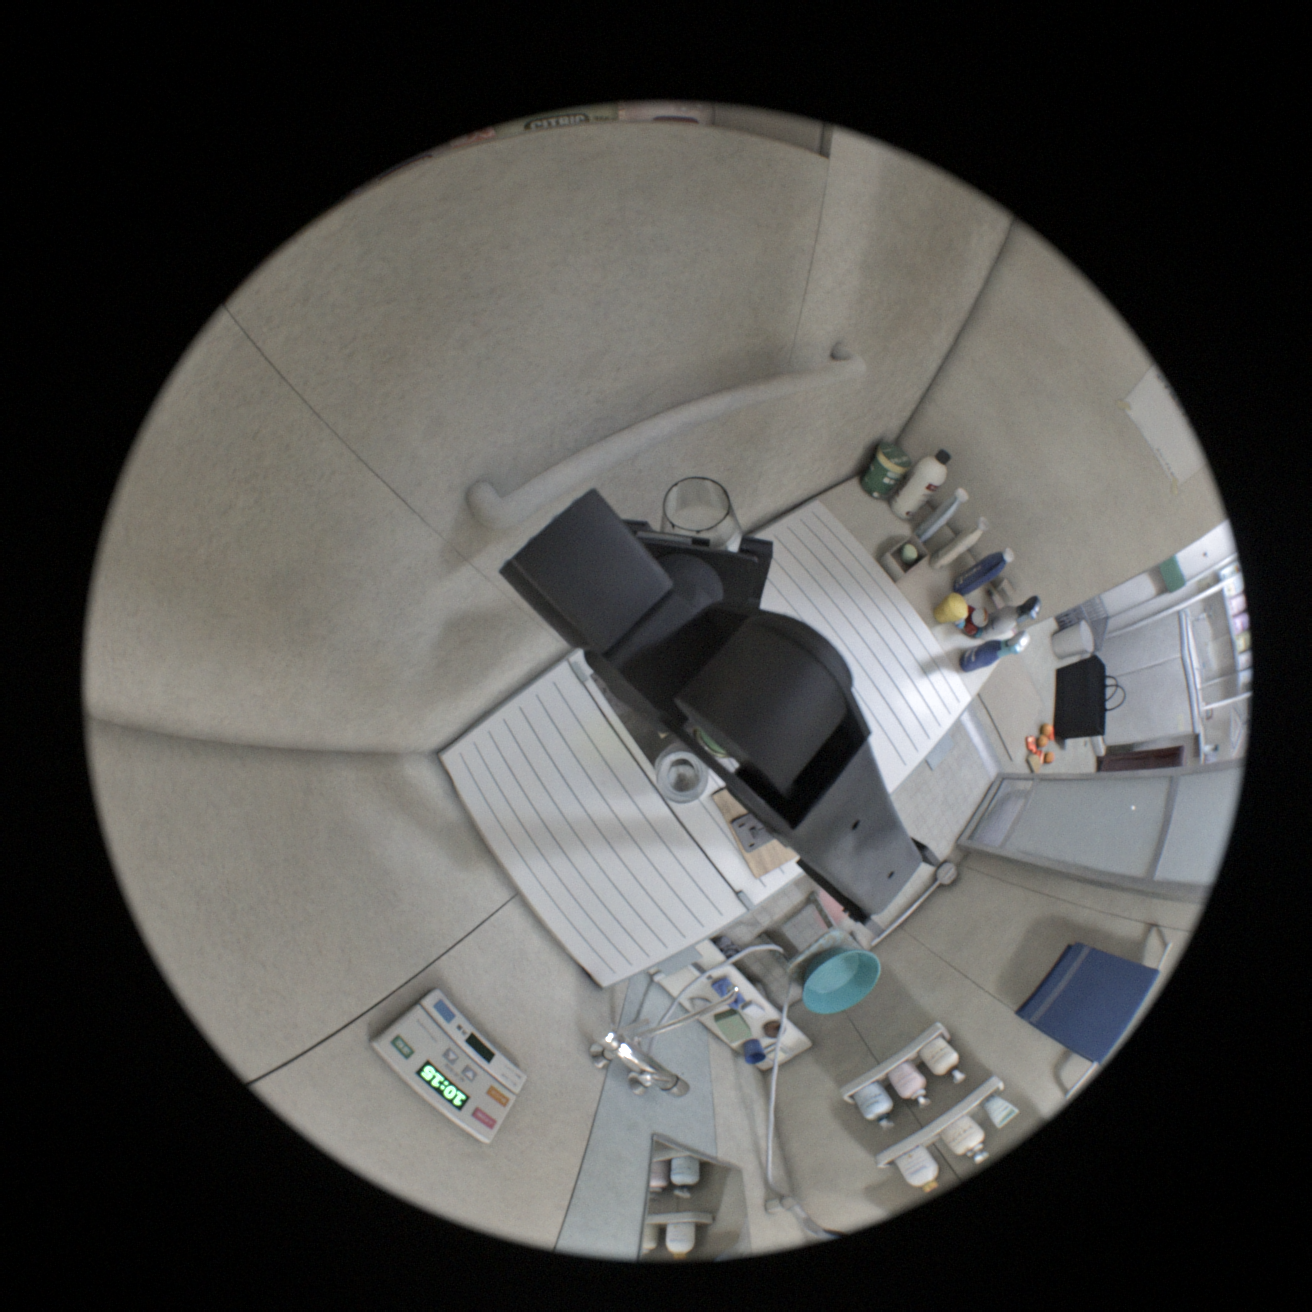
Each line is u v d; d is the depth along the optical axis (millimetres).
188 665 108
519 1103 202
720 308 212
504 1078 224
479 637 491
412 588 321
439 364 146
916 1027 521
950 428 558
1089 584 407
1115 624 949
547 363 201
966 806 1127
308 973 141
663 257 138
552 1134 172
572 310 163
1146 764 580
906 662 700
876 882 174
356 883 309
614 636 145
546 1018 409
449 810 638
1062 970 242
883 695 689
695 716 129
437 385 160
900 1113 237
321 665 285
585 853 655
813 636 115
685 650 164
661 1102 360
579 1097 277
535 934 591
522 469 293
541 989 467
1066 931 350
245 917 109
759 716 107
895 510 778
